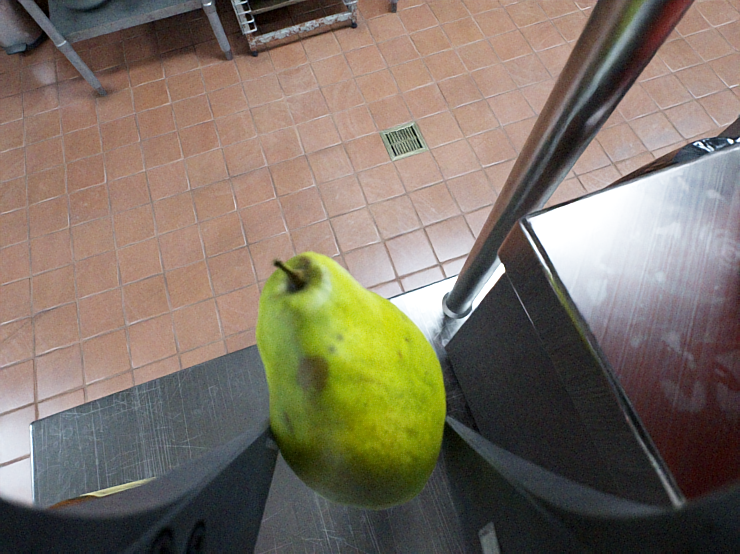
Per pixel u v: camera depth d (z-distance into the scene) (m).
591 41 0.129
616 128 1.579
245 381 0.397
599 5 0.123
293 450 0.110
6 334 1.379
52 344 1.358
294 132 1.637
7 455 1.238
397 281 1.389
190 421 0.386
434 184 1.524
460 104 1.653
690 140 1.546
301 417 0.107
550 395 0.192
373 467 0.105
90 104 1.736
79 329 1.375
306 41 1.817
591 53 0.131
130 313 1.388
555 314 0.155
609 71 0.131
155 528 0.062
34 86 1.788
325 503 0.356
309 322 0.106
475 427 0.373
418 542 0.343
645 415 0.131
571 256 0.151
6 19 1.736
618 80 0.133
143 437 0.382
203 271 1.433
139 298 1.406
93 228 1.513
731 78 1.644
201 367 0.404
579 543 0.058
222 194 1.545
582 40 0.133
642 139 1.558
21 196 1.580
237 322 1.359
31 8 1.374
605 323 0.142
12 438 1.255
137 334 1.358
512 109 1.633
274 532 0.350
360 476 0.105
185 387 0.397
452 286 0.383
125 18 1.537
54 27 1.460
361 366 0.106
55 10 1.569
